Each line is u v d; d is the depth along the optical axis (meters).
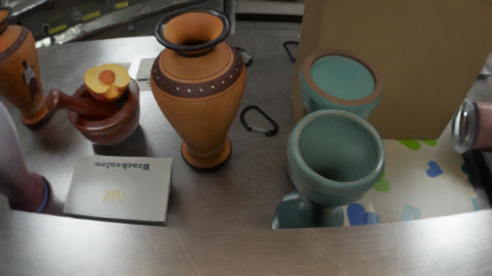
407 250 0.254
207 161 0.471
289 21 2.278
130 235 0.261
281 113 0.548
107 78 0.442
